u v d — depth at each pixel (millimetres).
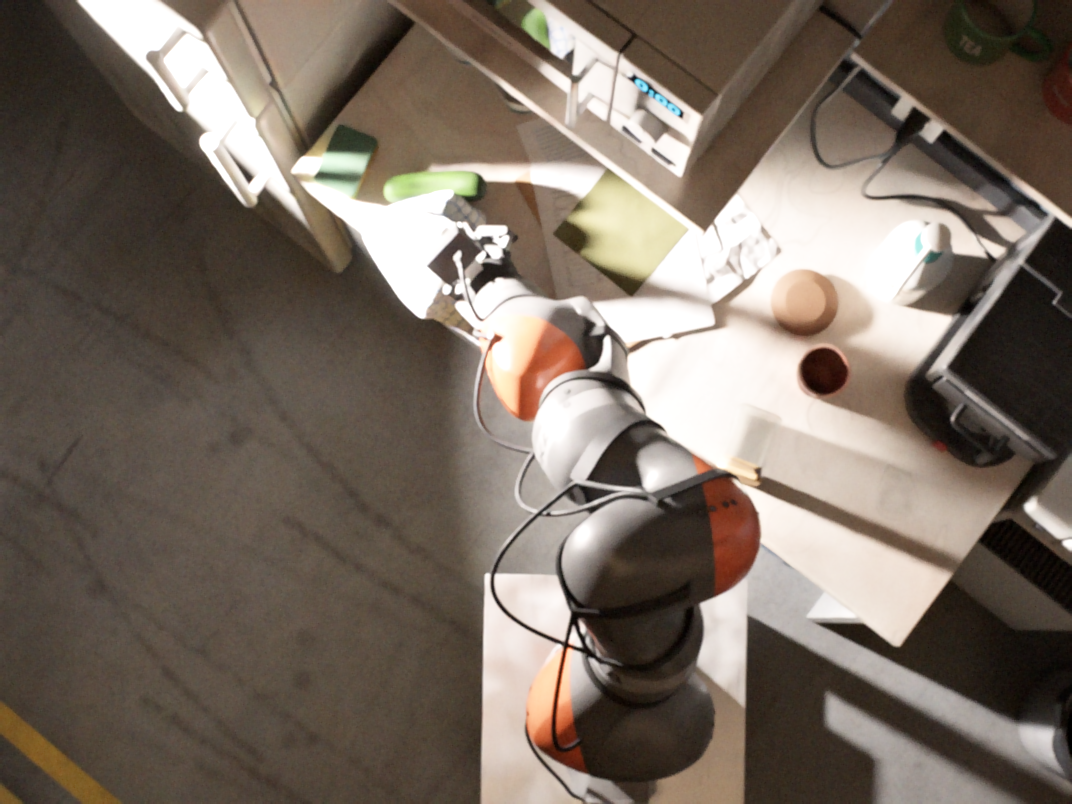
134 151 3402
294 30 2185
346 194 2429
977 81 1797
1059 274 2117
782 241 2457
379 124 2475
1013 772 3257
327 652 3280
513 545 3308
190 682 3270
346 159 2436
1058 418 2106
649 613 1804
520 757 2525
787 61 2062
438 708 3267
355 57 2484
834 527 2406
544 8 1815
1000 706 3273
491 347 2103
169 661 3275
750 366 2434
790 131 2478
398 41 2614
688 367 2433
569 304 2122
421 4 2068
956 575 3194
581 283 2441
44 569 3296
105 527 3307
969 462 2387
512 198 2463
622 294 2440
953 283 2451
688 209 2038
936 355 2397
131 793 3242
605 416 1924
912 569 2399
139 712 3262
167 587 3293
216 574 3297
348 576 3298
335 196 2462
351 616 3289
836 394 2341
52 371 3345
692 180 2042
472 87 2483
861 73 2418
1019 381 2112
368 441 3331
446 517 3314
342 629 3285
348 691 3270
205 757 3252
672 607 1804
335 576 3298
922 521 2408
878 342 2439
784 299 2430
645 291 2441
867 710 3271
